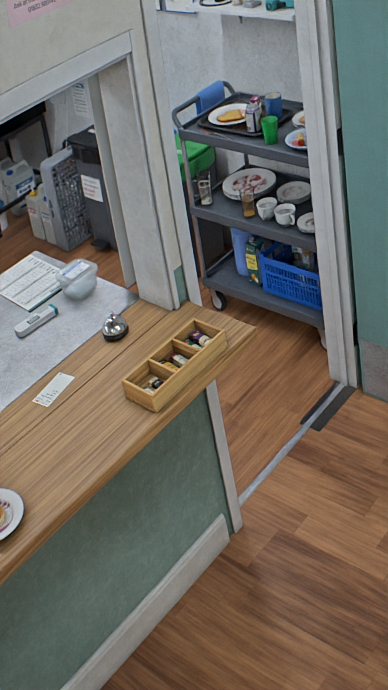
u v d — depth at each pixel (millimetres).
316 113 3135
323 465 3245
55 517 1824
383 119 2943
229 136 3705
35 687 2207
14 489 1901
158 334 2402
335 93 3067
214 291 4126
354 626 2615
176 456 2636
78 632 2344
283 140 3615
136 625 2559
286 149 3534
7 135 4945
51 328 2465
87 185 4624
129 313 2503
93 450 2008
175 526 2686
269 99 3748
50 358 2338
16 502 1842
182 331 2324
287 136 3574
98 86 2369
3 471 1954
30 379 2261
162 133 2321
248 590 2763
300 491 3138
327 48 2986
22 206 5259
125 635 2517
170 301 2487
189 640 2598
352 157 3097
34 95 1905
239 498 3123
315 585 2765
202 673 2491
